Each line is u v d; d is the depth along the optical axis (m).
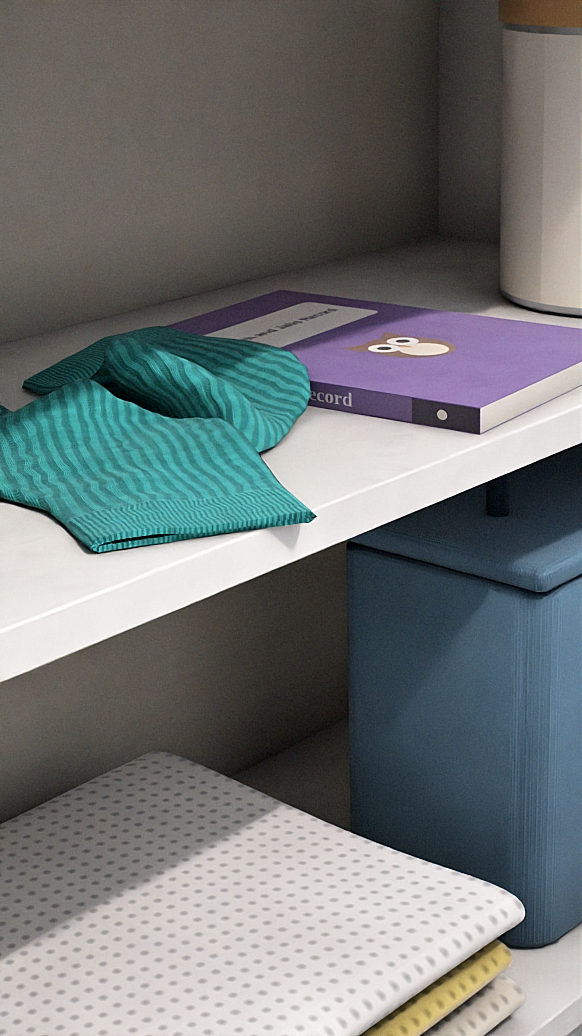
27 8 0.948
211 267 1.085
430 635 0.972
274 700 1.207
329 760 1.207
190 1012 0.809
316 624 1.224
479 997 0.913
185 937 0.865
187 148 1.052
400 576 0.975
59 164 0.985
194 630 1.136
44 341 0.981
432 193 1.225
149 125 1.027
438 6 1.191
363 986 0.830
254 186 1.098
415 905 0.889
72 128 0.986
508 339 0.912
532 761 0.953
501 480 0.981
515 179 1.009
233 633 1.164
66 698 1.067
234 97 1.071
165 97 1.031
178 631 1.126
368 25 1.145
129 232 1.031
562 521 0.978
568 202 0.984
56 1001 0.820
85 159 0.997
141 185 1.031
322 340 0.918
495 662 0.947
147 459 0.753
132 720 1.111
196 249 1.073
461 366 0.865
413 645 0.981
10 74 0.949
